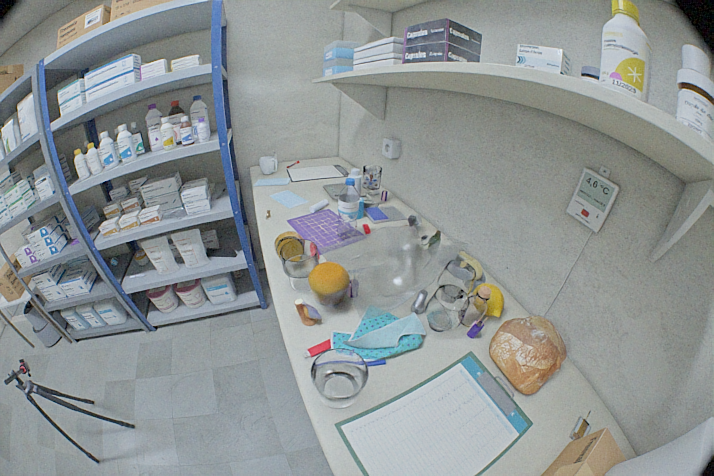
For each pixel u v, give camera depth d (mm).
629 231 241
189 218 1010
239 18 747
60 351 918
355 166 1363
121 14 274
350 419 338
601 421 233
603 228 299
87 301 948
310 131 1387
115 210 912
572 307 393
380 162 1094
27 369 353
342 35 1011
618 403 225
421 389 381
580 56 193
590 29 127
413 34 312
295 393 1139
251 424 964
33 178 505
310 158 1509
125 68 472
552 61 215
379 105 902
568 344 401
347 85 801
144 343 1232
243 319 1514
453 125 624
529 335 368
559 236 410
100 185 966
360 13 589
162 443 747
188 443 796
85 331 1069
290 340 465
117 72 462
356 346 442
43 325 855
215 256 1329
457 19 406
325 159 1493
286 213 885
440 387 381
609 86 92
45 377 674
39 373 660
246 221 1613
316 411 350
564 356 344
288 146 1400
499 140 496
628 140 161
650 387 154
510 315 520
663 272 169
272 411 1040
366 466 268
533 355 339
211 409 990
